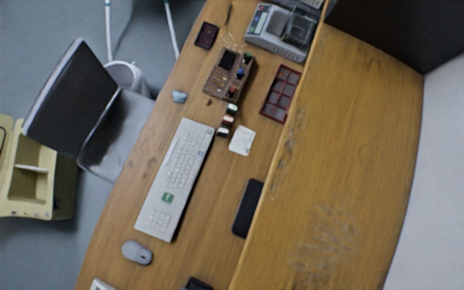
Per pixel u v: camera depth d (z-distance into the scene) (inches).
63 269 57.93
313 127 19.27
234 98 41.26
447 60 18.98
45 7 74.60
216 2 47.30
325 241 17.35
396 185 19.06
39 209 49.36
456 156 15.56
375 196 18.62
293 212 17.54
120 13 77.25
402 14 17.27
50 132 37.47
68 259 58.87
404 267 16.13
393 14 17.73
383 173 19.14
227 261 36.96
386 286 16.89
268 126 42.82
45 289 56.27
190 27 79.18
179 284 35.32
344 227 17.76
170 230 36.04
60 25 73.76
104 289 31.92
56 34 72.87
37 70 69.37
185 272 35.84
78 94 41.15
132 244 34.69
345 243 17.49
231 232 38.00
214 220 38.08
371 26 19.94
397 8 17.02
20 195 52.77
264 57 45.87
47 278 56.82
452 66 18.68
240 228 37.78
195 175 38.28
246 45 45.96
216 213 38.36
